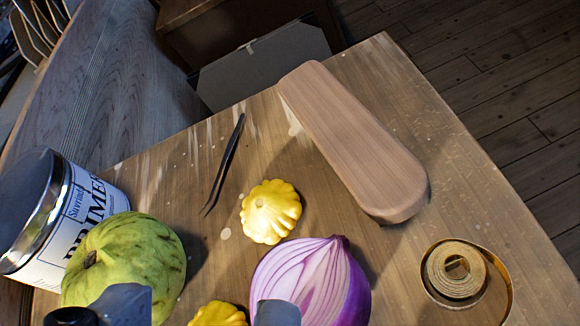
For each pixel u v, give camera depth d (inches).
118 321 2.91
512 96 47.72
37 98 18.90
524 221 7.55
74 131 20.95
